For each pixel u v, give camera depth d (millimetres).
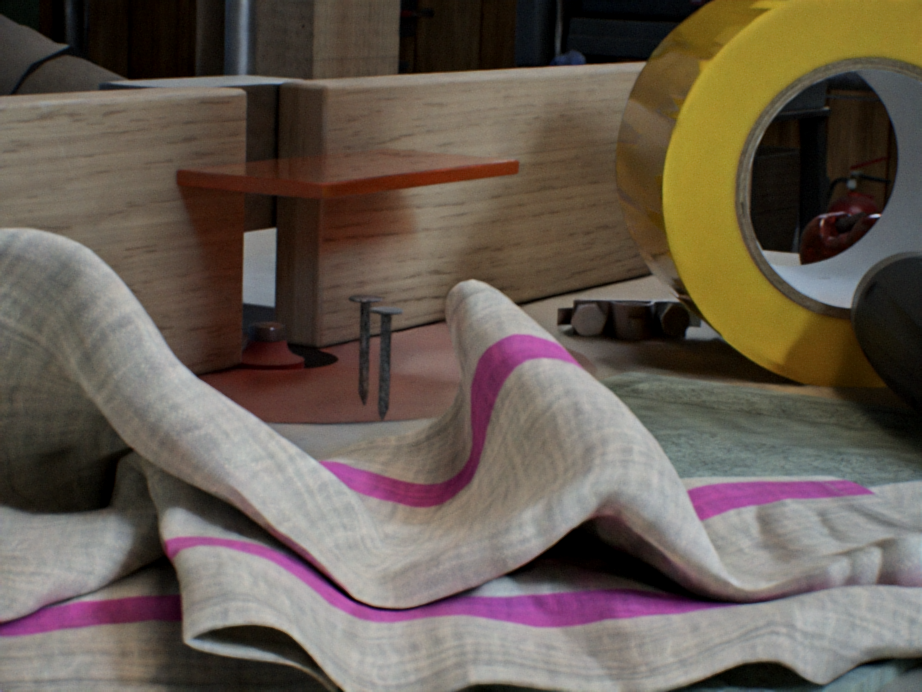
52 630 465
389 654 451
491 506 513
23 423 523
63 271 493
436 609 473
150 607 474
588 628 465
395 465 572
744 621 443
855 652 443
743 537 523
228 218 757
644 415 693
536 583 487
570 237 960
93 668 442
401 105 838
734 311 767
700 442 657
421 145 853
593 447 486
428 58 7514
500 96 898
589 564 514
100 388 489
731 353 831
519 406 517
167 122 724
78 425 528
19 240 492
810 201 4878
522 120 914
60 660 446
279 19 1347
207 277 751
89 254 493
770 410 707
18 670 442
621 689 431
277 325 792
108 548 489
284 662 426
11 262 493
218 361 761
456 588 473
